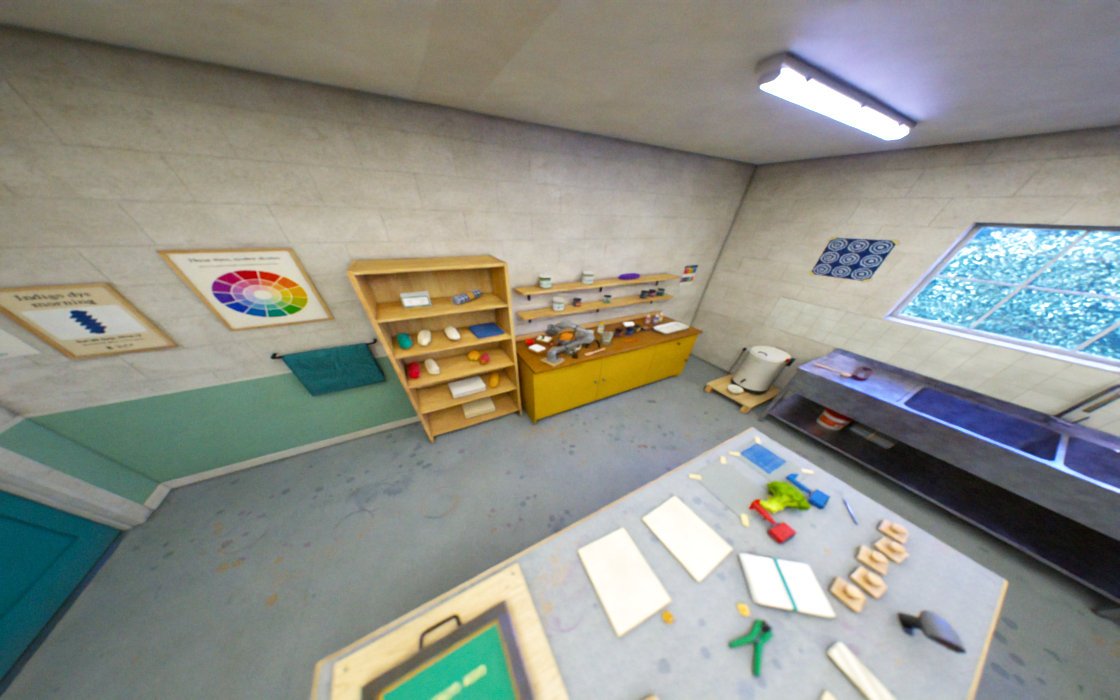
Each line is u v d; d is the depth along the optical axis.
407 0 0.675
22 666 1.146
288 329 1.639
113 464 1.617
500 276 1.810
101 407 1.457
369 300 1.539
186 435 1.722
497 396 2.752
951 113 1.240
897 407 1.804
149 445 1.662
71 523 1.437
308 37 0.840
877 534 1.069
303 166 1.283
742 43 0.795
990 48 0.778
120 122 1.012
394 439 2.325
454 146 1.492
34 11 0.765
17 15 0.785
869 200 2.057
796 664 0.749
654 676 0.722
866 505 1.177
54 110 0.944
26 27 0.840
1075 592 1.499
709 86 1.065
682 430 2.533
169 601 1.347
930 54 0.815
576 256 2.270
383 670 0.710
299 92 1.155
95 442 1.533
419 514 1.766
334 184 1.365
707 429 2.556
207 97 1.063
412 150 1.424
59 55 0.895
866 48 0.798
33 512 1.330
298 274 1.502
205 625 1.275
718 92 1.113
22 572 1.252
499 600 0.845
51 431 1.418
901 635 0.809
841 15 0.674
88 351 1.310
